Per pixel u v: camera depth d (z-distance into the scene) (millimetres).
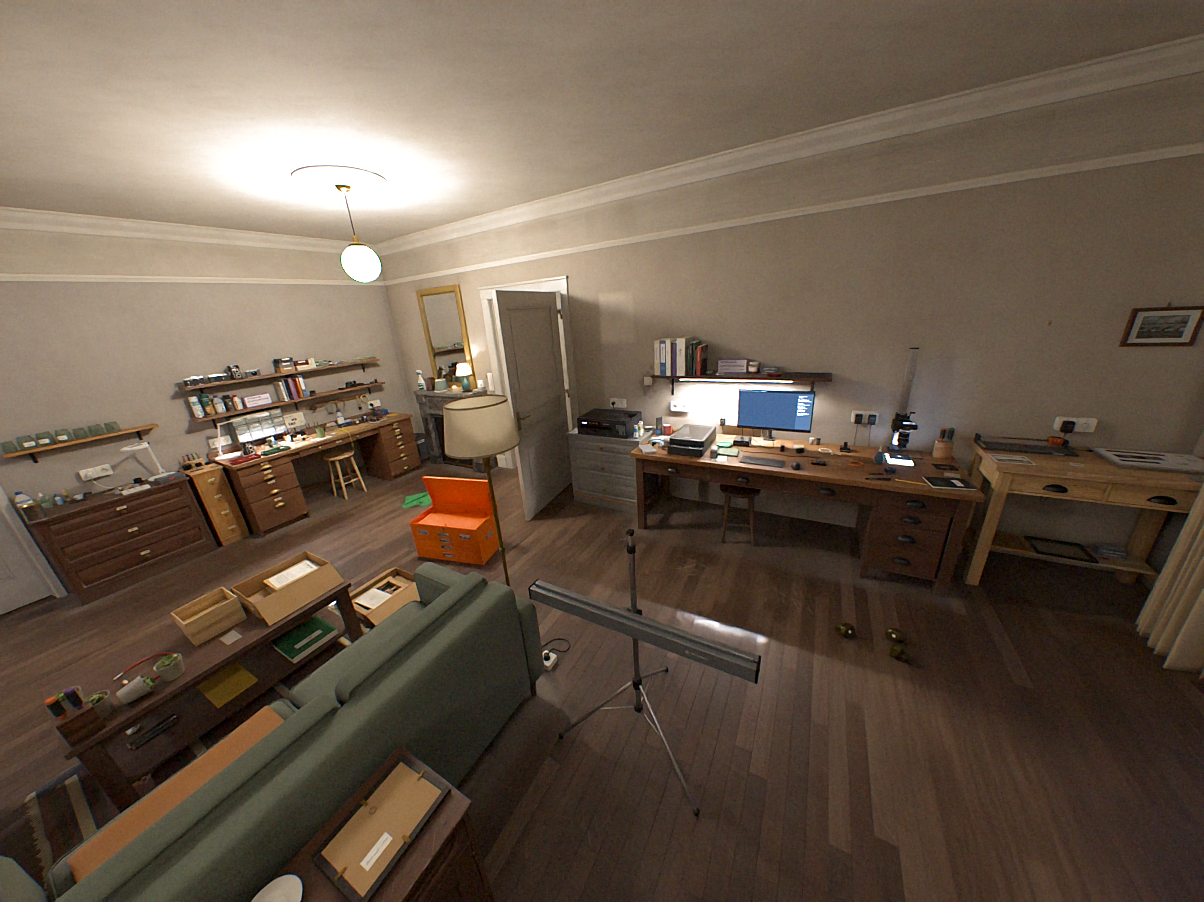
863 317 2736
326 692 1611
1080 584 2424
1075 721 1672
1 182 2256
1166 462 2058
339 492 4720
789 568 2793
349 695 1219
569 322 3914
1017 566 2626
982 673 1921
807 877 1287
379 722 1166
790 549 3003
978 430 2619
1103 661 1924
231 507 3686
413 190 3051
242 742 1395
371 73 1604
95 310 3085
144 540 3202
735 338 3204
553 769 1662
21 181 2271
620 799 1541
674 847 1388
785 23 1493
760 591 2595
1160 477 1944
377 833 984
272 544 3645
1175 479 1914
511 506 4039
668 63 1695
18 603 2961
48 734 1956
